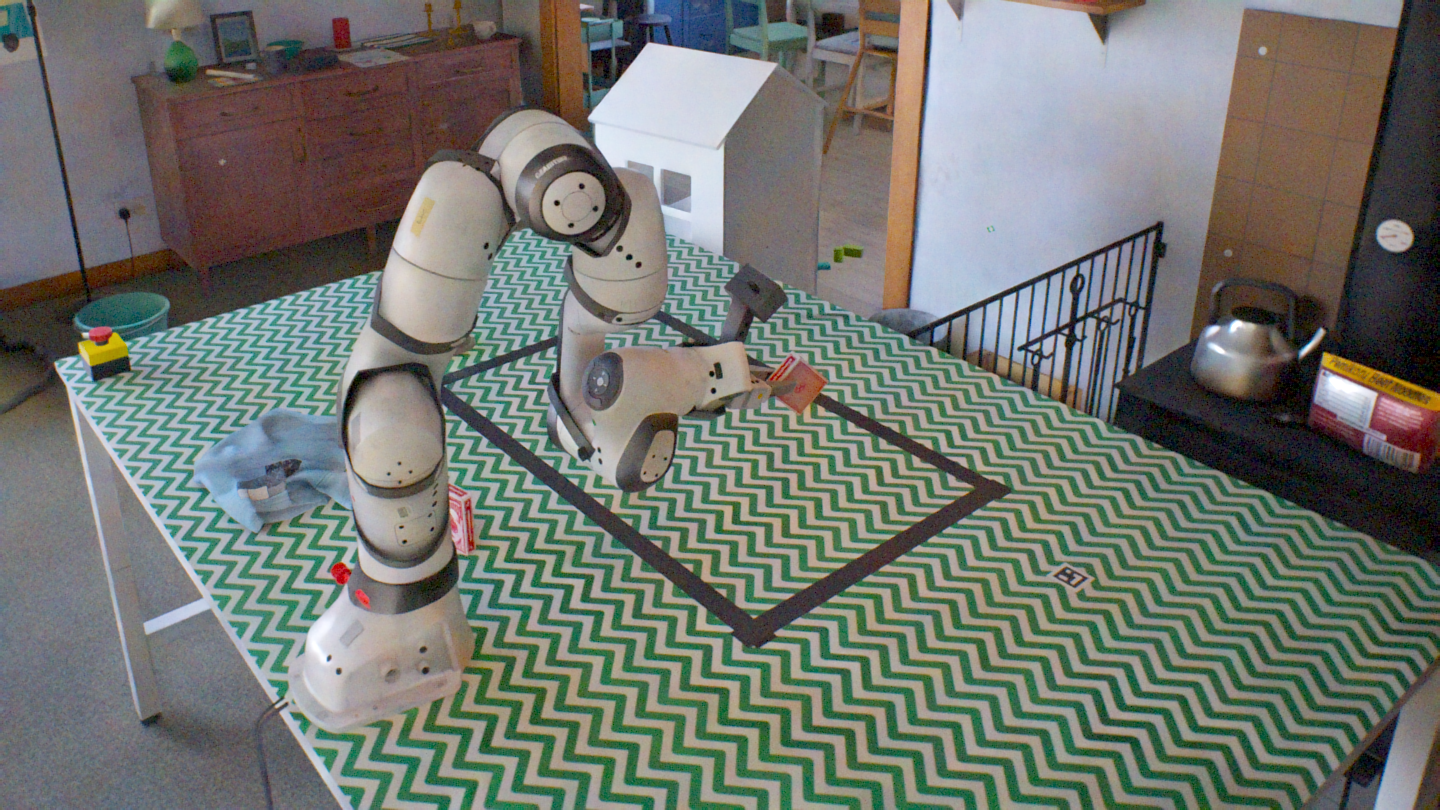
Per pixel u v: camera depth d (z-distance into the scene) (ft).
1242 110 9.126
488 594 5.009
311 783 7.560
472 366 6.976
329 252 16.217
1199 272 9.852
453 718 4.348
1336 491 6.580
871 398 6.501
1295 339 8.082
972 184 11.537
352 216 15.671
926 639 4.681
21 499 10.701
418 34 16.860
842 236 16.298
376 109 15.435
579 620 4.839
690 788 4.019
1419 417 6.392
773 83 9.306
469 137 16.464
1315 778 3.992
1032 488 5.647
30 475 11.076
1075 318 8.552
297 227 15.224
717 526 5.423
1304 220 8.941
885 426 6.217
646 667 4.573
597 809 3.946
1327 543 5.192
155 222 15.518
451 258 3.981
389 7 16.746
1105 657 4.561
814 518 5.463
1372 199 7.143
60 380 12.862
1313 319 9.058
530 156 3.941
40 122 14.323
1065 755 4.112
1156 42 9.690
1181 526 5.335
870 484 5.713
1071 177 10.627
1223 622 4.730
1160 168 9.918
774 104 9.383
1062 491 5.617
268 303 7.910
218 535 5.455
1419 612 4.756
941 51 11.467
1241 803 3.904
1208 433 7.179
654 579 5.075
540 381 6.782
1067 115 10.513
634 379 4.500
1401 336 7.131
